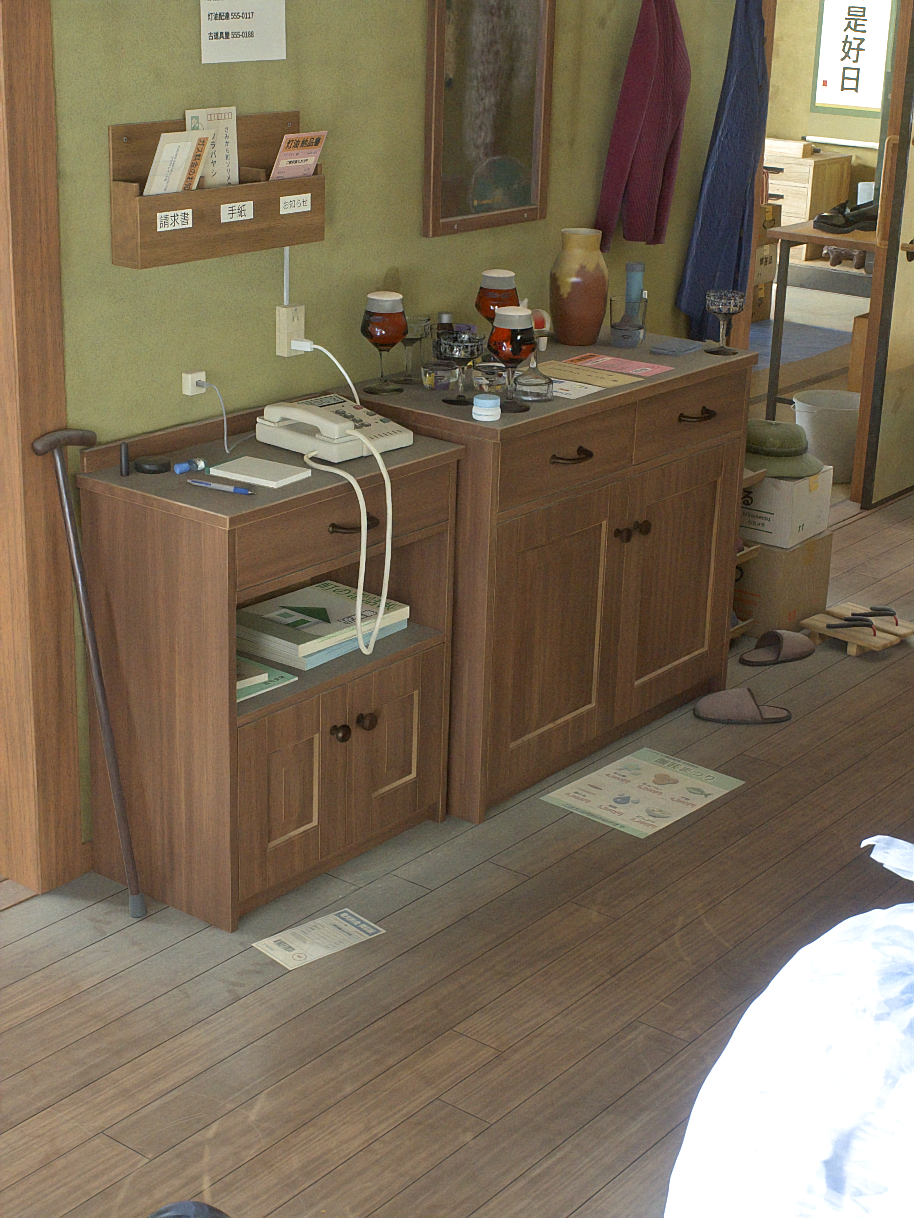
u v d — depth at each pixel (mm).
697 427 4153
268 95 3516
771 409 6692
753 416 7066
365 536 3356
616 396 3846
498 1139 2859
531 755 3933
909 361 5948
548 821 3865
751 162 4680
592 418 3822
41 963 3289
